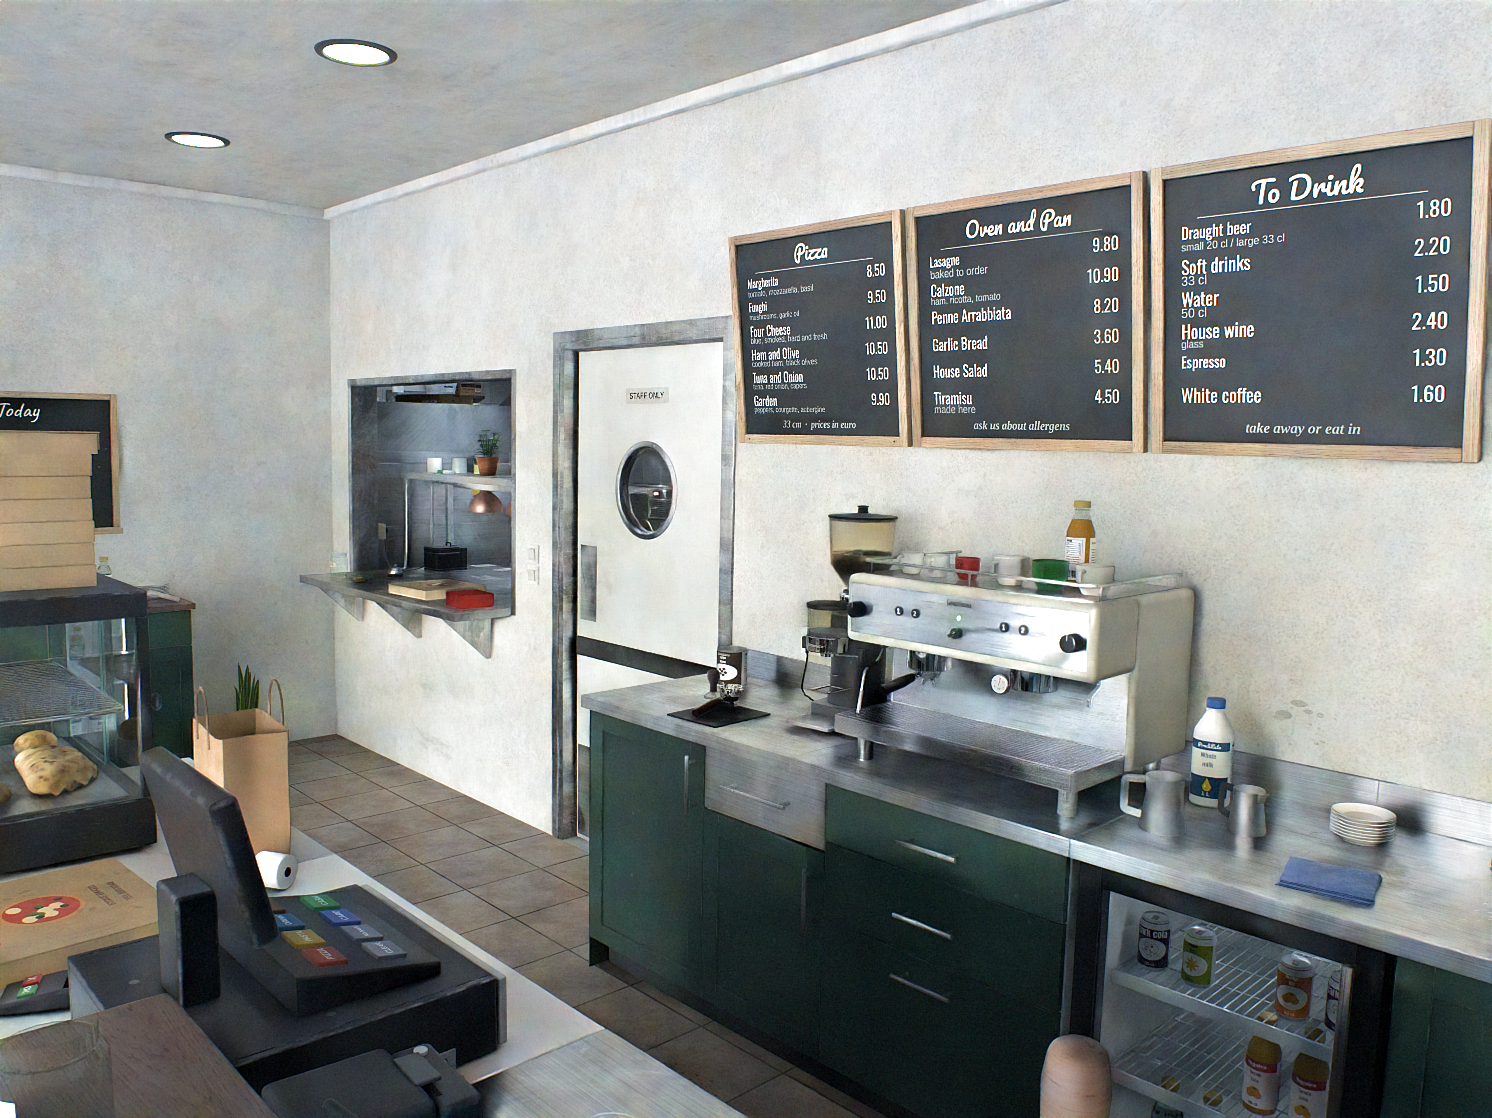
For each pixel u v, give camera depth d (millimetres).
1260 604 2643
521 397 4855
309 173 5234
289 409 6082
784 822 2968
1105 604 2417
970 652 2617
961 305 3136
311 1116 1106
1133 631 2496
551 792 4853
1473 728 2330
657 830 3370
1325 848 2280
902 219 3236
